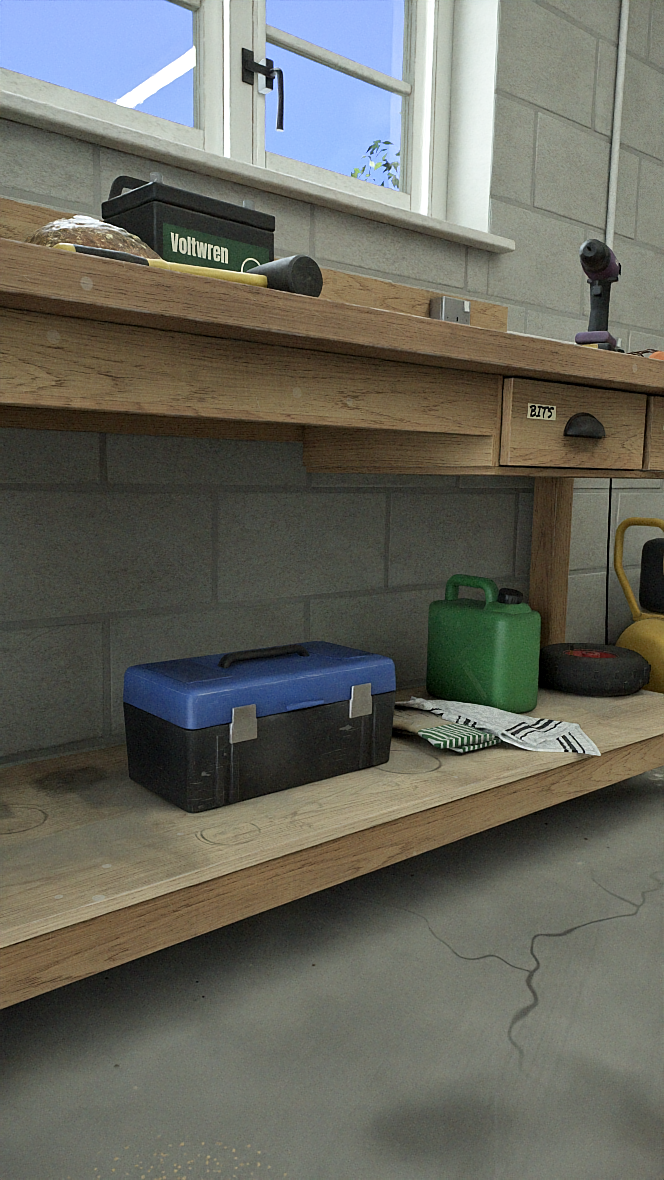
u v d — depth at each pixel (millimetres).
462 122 2091
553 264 2212
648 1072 1060
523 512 2250
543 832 1766
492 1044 1104
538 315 2198
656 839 1744
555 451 1390
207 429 1537
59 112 1351
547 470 1410
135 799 1283
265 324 948
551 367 1268
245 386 1028
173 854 1100
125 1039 1101
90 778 1369
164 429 1484
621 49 2255
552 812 1873
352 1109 987
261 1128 957
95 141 1421
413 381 1199
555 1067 1064
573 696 1944
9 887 1008
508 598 1760
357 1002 1185
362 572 1921
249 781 1282
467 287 2026
